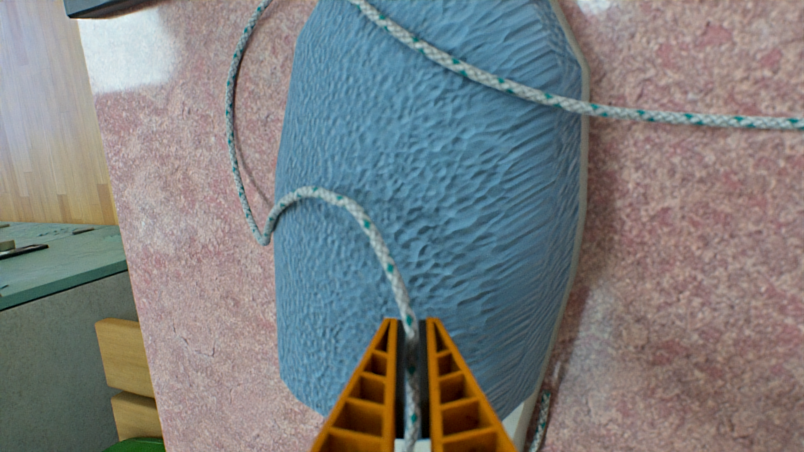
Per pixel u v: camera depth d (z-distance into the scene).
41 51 1.638
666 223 0.184
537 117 0.165
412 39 0.165
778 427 0.180
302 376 0.189
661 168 0.182
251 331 0.294
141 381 0.898
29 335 0.939
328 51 0.183
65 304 0.984
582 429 0.214
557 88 0.166
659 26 0.174
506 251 0.167
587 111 0.161
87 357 1.015
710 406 0.189
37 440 0.951
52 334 0.968
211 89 0.273
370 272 0.173
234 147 0.269
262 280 0.282
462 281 0.167
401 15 0.172
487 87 0.163
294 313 0.191
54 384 0.971
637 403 0.201
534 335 0.185
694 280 0.184
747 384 0.182
